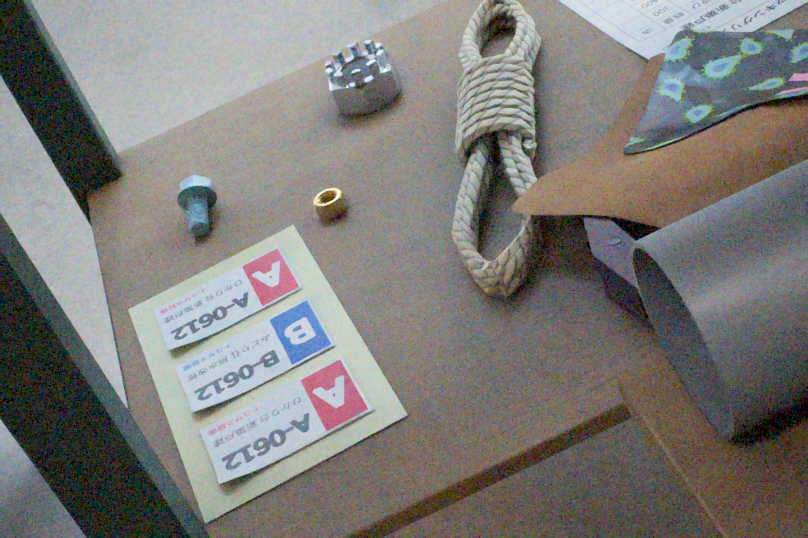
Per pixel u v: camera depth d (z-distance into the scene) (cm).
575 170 84.5
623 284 74.3
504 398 74.1
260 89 109.3
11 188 157.6
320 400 78.5
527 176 84.4
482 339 78.2
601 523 93.5
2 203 155.7
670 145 83.4
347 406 77.4
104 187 105.7
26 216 151.6
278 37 164.3
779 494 37.9
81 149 104.1
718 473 39.1
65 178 104.9
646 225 78.8
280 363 82.2
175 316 89.4
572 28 100.7
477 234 84.4
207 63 165.2
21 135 167.1
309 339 83.1
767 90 86.3
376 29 157.7
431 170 92.8
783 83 86.4
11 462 119.7
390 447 74.1
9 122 170.9
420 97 100.4
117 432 62.9
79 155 104.3
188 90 161.6
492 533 96.0
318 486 73.7
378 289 84.9
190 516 69.9
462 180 87.3
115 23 183.0
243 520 73.6
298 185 96.8
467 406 74.5
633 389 42.7
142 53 173.3
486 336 78.3
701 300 36.4
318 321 84.1
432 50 105.0
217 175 101.5
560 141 90.4
